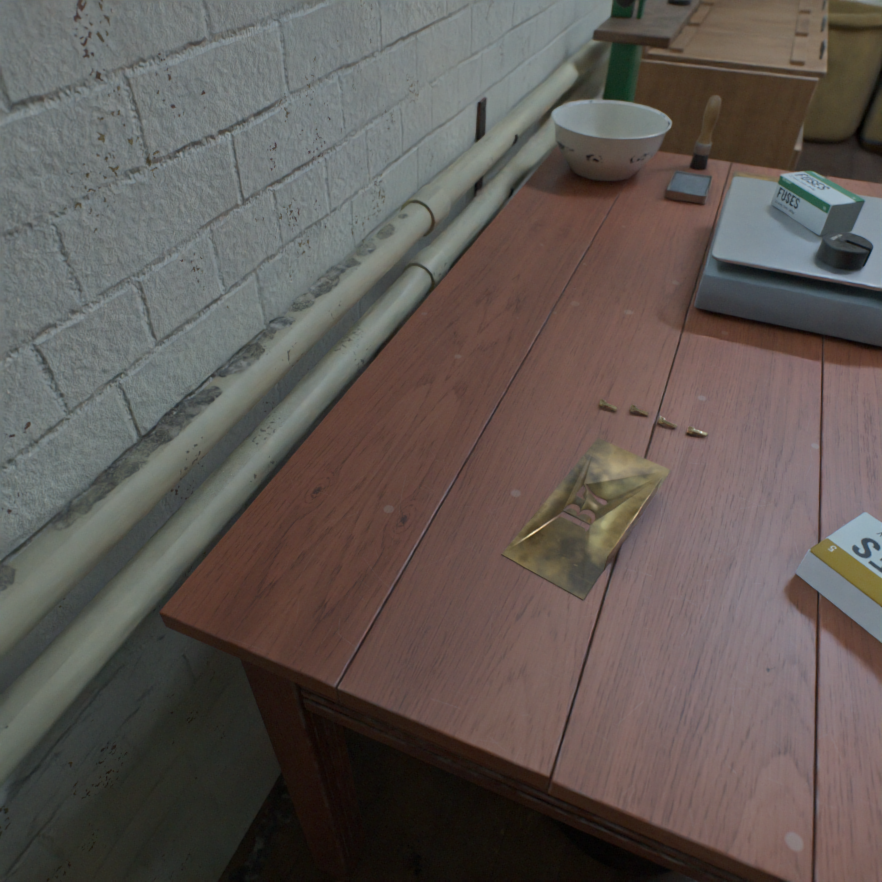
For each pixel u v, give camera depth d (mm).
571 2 1601
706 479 707
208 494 694
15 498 538
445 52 1043
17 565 503
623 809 470
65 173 501
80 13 478
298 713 697
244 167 684
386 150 952
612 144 1200
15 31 440
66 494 585
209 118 621
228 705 965
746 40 2301
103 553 549
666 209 1198
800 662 554
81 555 528
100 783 739
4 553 542
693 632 574
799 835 459
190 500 689
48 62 466
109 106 520
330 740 799
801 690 536
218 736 962
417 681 538
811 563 598
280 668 554
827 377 839
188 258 645
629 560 629
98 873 782
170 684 813
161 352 646
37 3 449
